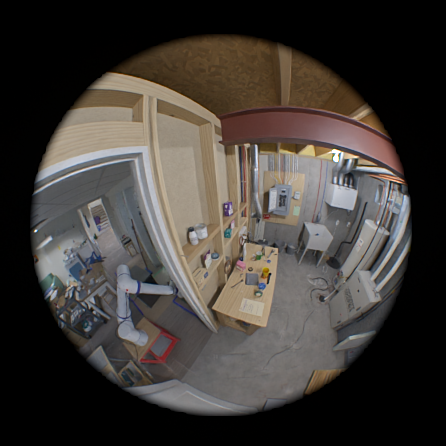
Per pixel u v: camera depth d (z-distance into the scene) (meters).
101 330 0.681
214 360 0.762
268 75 0.215
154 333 0.681
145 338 0.585
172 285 1.008
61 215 1.112
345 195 1.217
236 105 0.597
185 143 0.461
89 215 3.691
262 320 0.687
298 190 1.937
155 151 0.265
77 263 1.335
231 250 1.382
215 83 0.325
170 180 0.442
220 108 0.645
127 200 1.603
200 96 0.448
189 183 0.557
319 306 1.122
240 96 0.467
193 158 0.541
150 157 0.257
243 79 0.283
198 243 0.594
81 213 2.921
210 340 1.038
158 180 0.305
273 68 0.146
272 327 1.099
